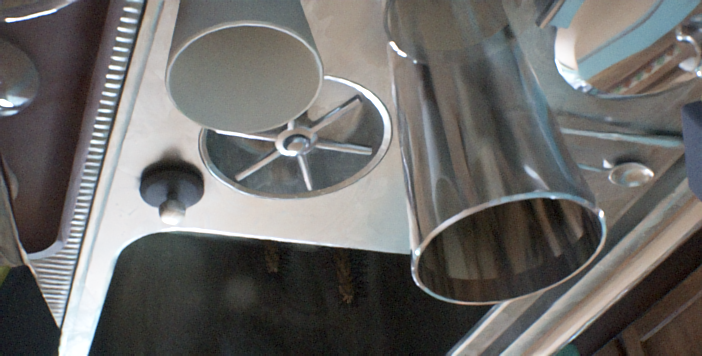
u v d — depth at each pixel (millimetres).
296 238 716
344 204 687
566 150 435
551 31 564
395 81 496
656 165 702
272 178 671
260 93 475
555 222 478
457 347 928
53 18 494
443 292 464
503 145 418
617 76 588
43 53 514
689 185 75
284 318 1077
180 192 632
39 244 644
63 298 744
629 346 2541
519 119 432
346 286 948
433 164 432
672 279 2467
